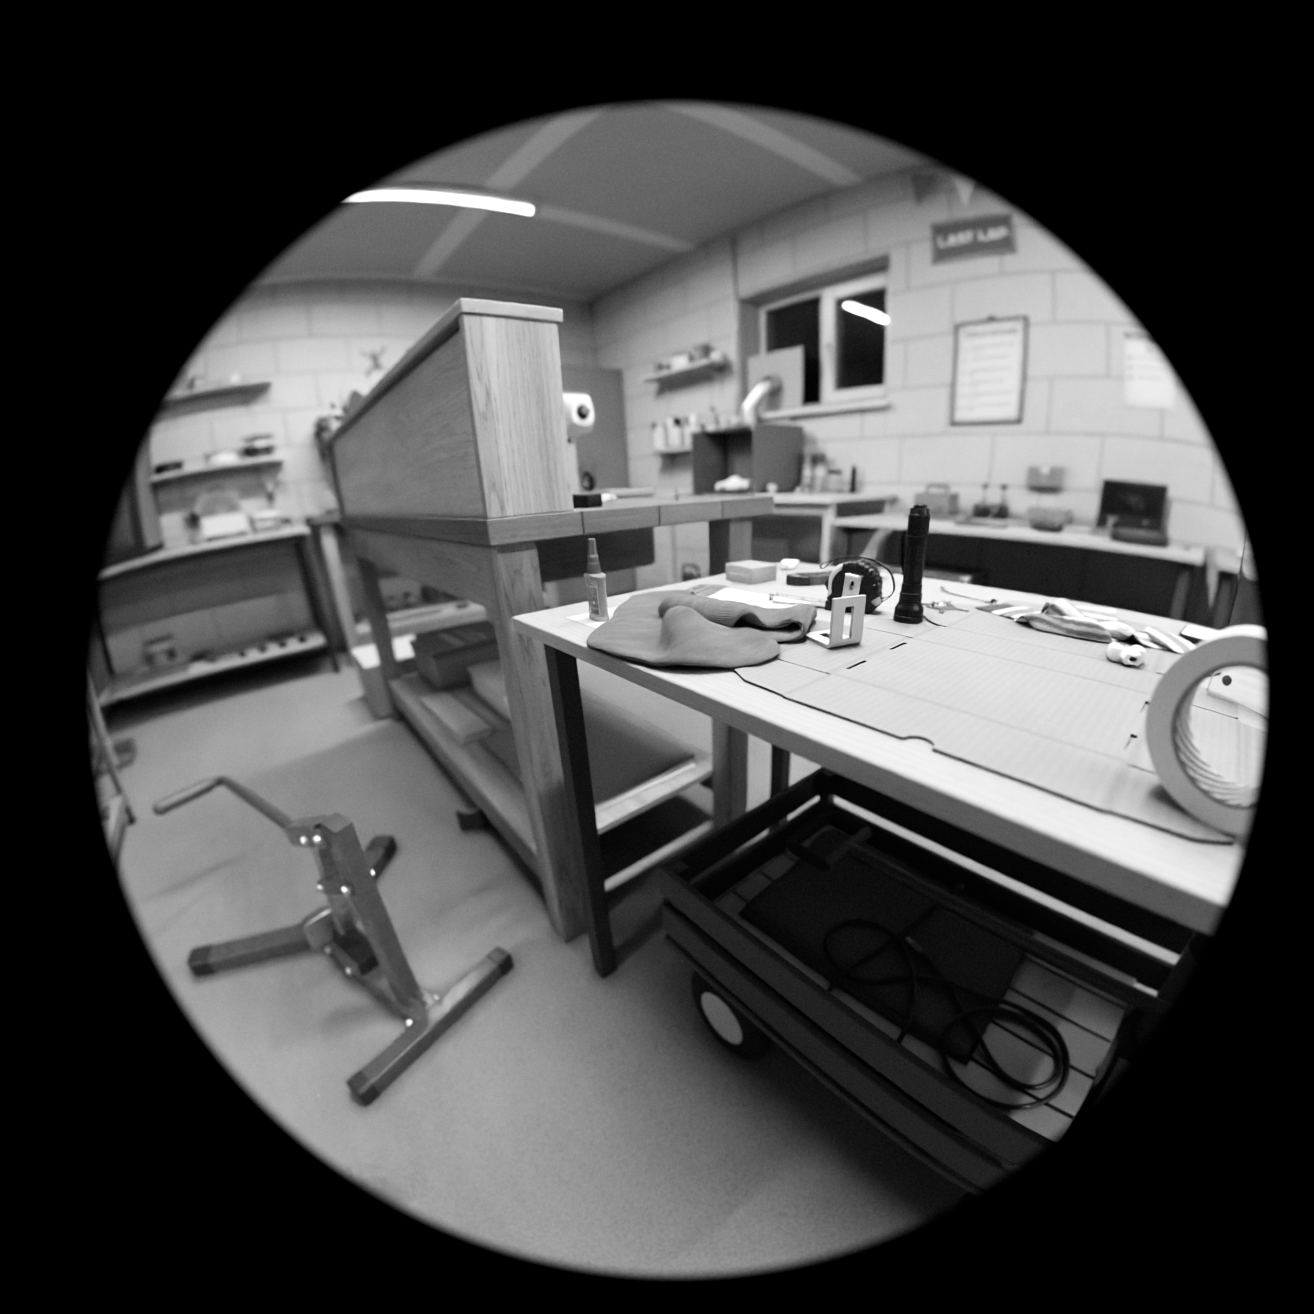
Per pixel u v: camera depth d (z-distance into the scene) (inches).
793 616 22.73
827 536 89.41
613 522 34.40
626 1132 29.31
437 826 59.96
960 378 83.40
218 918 45.06
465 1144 28.25
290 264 91.29
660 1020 36.77
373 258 101.62
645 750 57.84
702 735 78.95
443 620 129.92
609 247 113.70
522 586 32.70
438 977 40.40
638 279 134.61
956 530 69.48
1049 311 69.15
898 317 87.92
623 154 73.96
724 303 116.14
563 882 41.70
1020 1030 24.52
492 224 95.82
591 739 60.88
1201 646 9.18
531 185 81.80
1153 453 65.03
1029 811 10.90
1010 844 10.94
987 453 84.35
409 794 66.56
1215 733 13.09
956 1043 24.21
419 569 47.56
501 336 26.51
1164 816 10.02
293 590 124.28
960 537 92.45
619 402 152.96
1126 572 73.12
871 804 39.91
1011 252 69.30
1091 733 13.73
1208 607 64.79
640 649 21.76
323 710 94.27
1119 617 25.36
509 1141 28.63
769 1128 29.18
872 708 16.00
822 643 21.92
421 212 84.94
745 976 28.33
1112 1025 23.47
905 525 75.03
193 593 109.14
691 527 147.67
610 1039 35.43
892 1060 20.82
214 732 86.50
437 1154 27.45
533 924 45.86
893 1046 20.70
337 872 35.77
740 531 44.02
